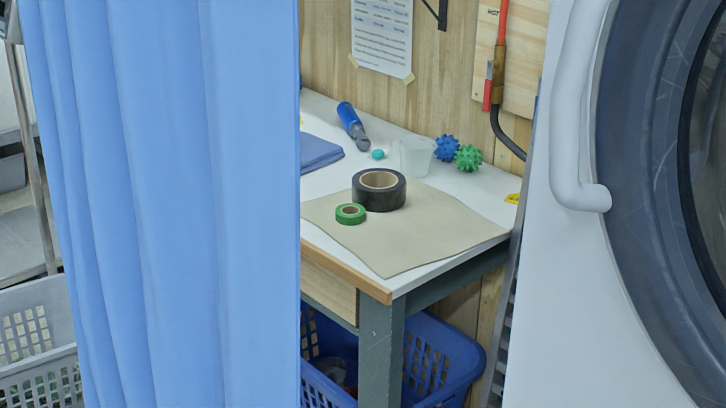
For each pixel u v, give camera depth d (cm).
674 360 63.5
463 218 177.4
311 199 184.4
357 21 219.7
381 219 176.7
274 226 79.8
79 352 120.6
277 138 75.5
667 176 60.3
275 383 88.7
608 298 72.3
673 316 62.0
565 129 57.9
